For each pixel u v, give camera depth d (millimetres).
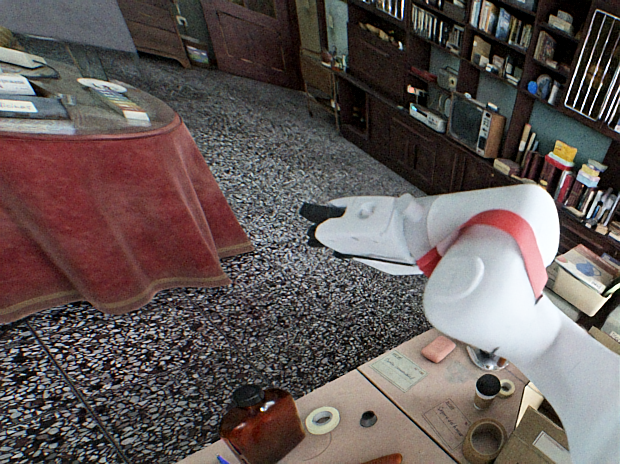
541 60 2391
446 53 2983
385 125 3200
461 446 679
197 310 1380
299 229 2079
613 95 2165
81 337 1132
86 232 1048
